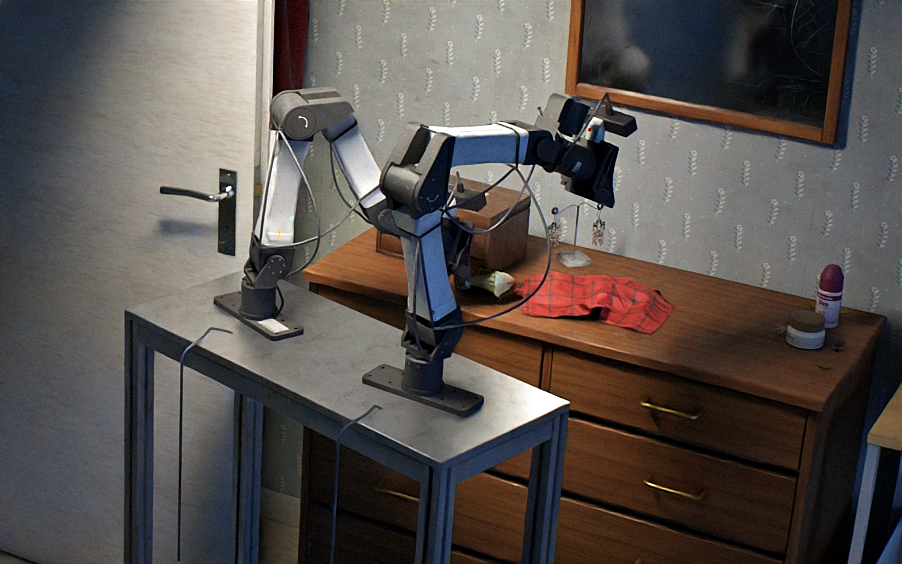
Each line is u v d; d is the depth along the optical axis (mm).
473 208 3348
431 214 2887
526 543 3081
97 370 3923
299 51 3948
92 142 3767
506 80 3728
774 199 3454
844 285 3413
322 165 4045
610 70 3576
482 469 2887
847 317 3359
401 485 3609
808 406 3052
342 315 3335
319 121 3179
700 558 3260
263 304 3286
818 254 3429
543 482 3025
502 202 3566
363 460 3648
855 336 3278
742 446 3157
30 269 3952
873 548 3507
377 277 3562
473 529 3535
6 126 3883
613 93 3572
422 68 3836
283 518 4360
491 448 2890
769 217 3469
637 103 3547
